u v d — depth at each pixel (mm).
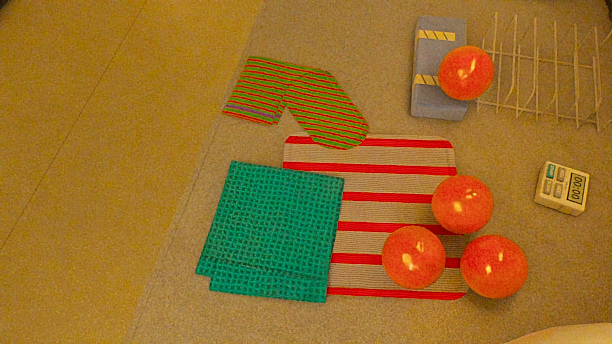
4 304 1548
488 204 604
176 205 1708
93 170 1789
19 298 1557
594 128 749
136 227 1670
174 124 1883
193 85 1979
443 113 747
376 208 686
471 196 599
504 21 868
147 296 637
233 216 680
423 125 760
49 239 1656
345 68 823
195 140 1843
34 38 2137
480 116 766
